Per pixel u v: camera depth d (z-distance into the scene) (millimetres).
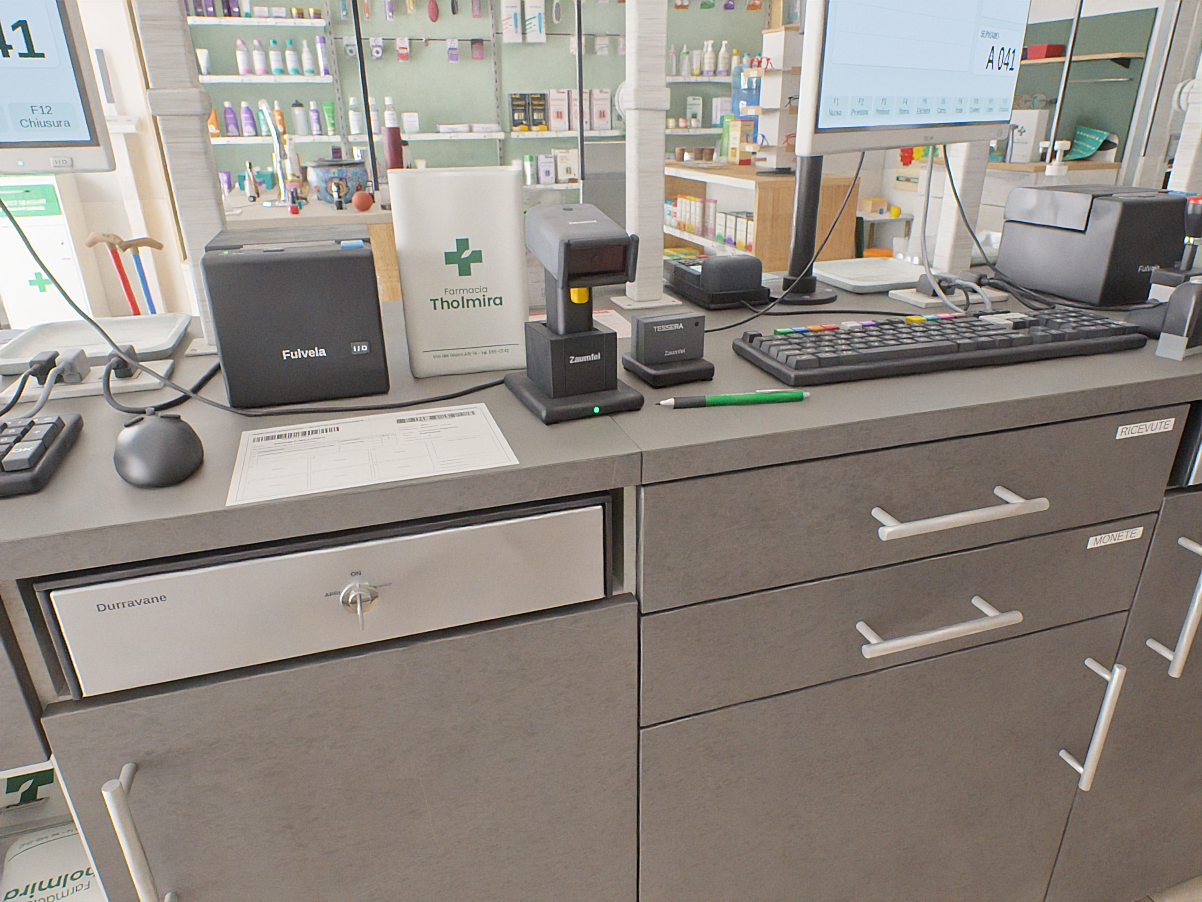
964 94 995
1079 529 838
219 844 652
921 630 820
